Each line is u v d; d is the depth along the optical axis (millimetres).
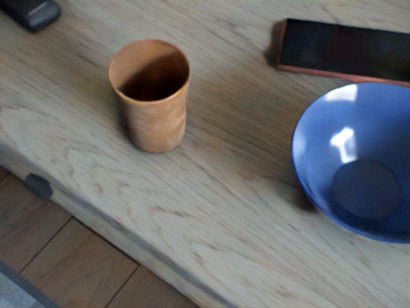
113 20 626
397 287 466
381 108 507
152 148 521
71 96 570
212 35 615
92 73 586
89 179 519
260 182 517
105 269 909
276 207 503
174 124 494
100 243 933
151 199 508
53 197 824
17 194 982
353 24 622
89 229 947
